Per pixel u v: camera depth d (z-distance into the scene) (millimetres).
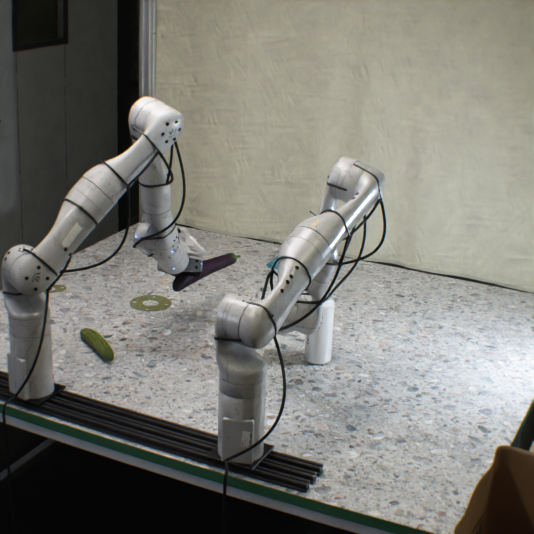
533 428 3391
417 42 2855
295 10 2991
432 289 2914
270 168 3195
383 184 2084
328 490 1901
